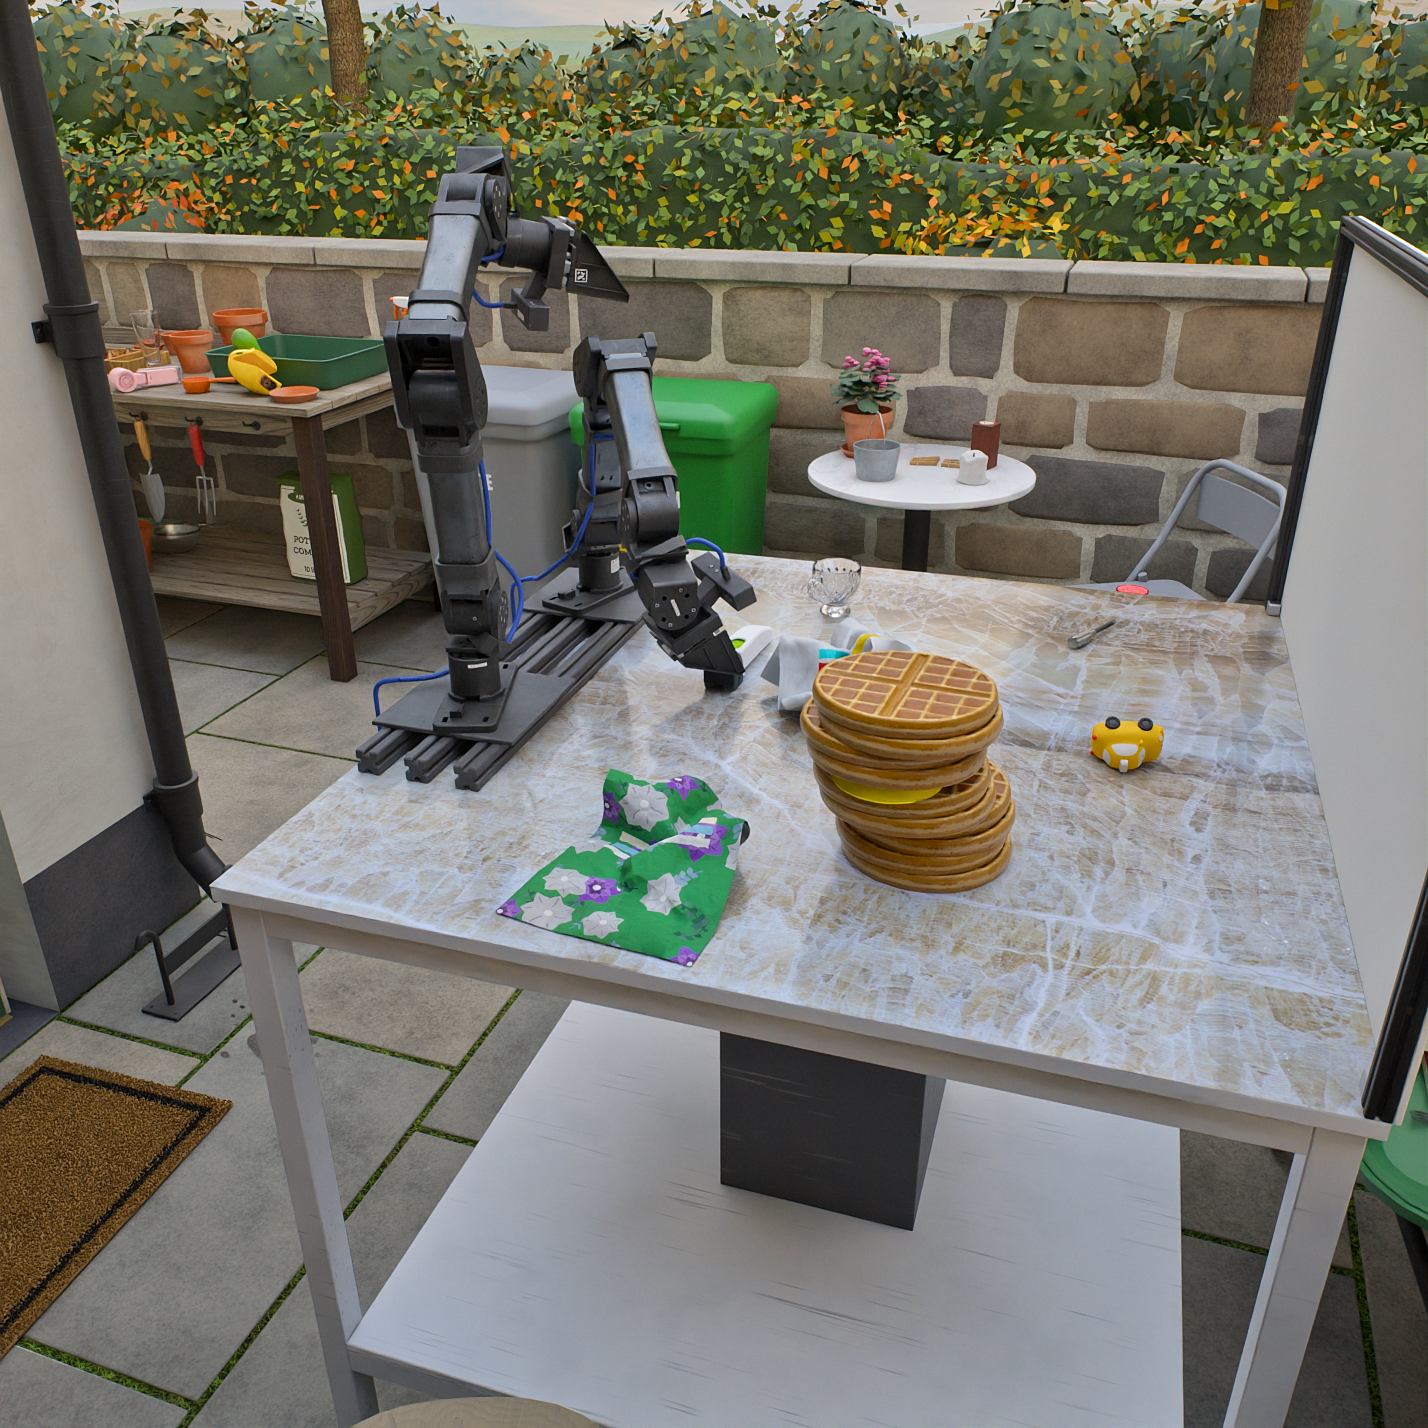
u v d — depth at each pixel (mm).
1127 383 3407
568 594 1850
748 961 1141
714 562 1632
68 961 2472
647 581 1486
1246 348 3270
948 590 2005
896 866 1234
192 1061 2338
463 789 1431
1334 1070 1008
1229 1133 1015
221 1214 2014
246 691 3817
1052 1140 1837
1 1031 2417
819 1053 1609
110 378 3667
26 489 2225
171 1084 2283
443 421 1365
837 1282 1618
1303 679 1615
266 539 4451
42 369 2222
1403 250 1315
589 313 3840
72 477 2317
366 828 1355
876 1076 1595
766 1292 1605
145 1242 1965
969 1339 1542
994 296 3434
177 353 3915
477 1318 1573
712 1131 1857
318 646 4132
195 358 3914
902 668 1238
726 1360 1518
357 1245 1958
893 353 3577
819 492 3829
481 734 1476
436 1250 1667
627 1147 1830
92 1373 1767
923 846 1222
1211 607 1931
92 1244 1946
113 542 2352
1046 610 1924
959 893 1237
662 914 1204
